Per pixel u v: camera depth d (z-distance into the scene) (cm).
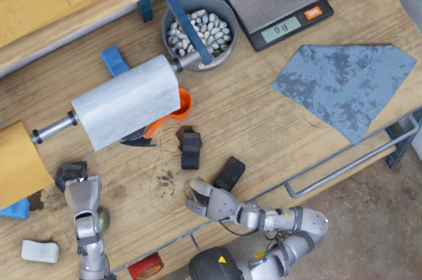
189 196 251.5
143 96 208.4
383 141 325.2
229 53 262.6
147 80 207.5
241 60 264.7
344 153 324.0
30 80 264.0
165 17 258.9
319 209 339.8
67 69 264.9
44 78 264.1
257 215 222.3
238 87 261.9
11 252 247.1
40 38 184.6
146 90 207.9
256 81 262.4
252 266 221.0
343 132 256.5
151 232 248.3
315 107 259.3
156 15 270.1
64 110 260.6
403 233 335.9
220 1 259.9
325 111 258.7
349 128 257.0
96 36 268.2
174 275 332.6
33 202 251.7
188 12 268.0
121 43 267.3
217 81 262.6
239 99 260.7
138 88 207.2
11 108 261.2
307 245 226.4
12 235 248.7
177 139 257.0
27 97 262.3
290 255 223.1
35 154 203.0
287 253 222.5
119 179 253.5
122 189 252.5
